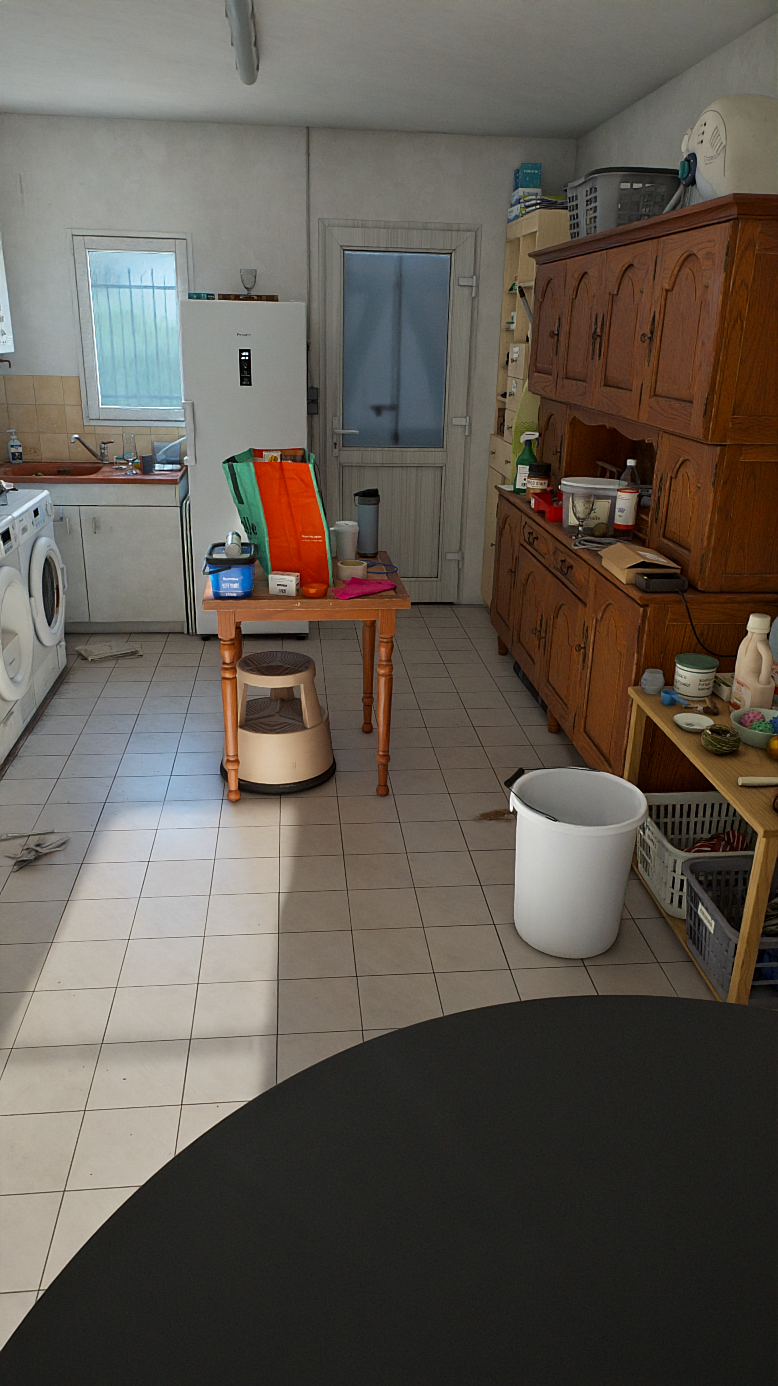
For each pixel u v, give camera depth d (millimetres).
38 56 3637
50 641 4115
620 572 2929
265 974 2464
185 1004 2349
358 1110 673
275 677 3306
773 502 2734
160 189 4842
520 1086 698
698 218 2618
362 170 4902
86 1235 1752
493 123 4616
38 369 5092
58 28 3280
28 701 3919
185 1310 534
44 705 4142
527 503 4191
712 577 2793
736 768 2289
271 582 3088
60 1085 2093
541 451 4526
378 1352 515
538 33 3201
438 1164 631
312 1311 535
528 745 3861
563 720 3611
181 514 4940
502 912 2751
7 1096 2060
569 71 3660
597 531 3500
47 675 4226
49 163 4753
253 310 4450
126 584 4977
